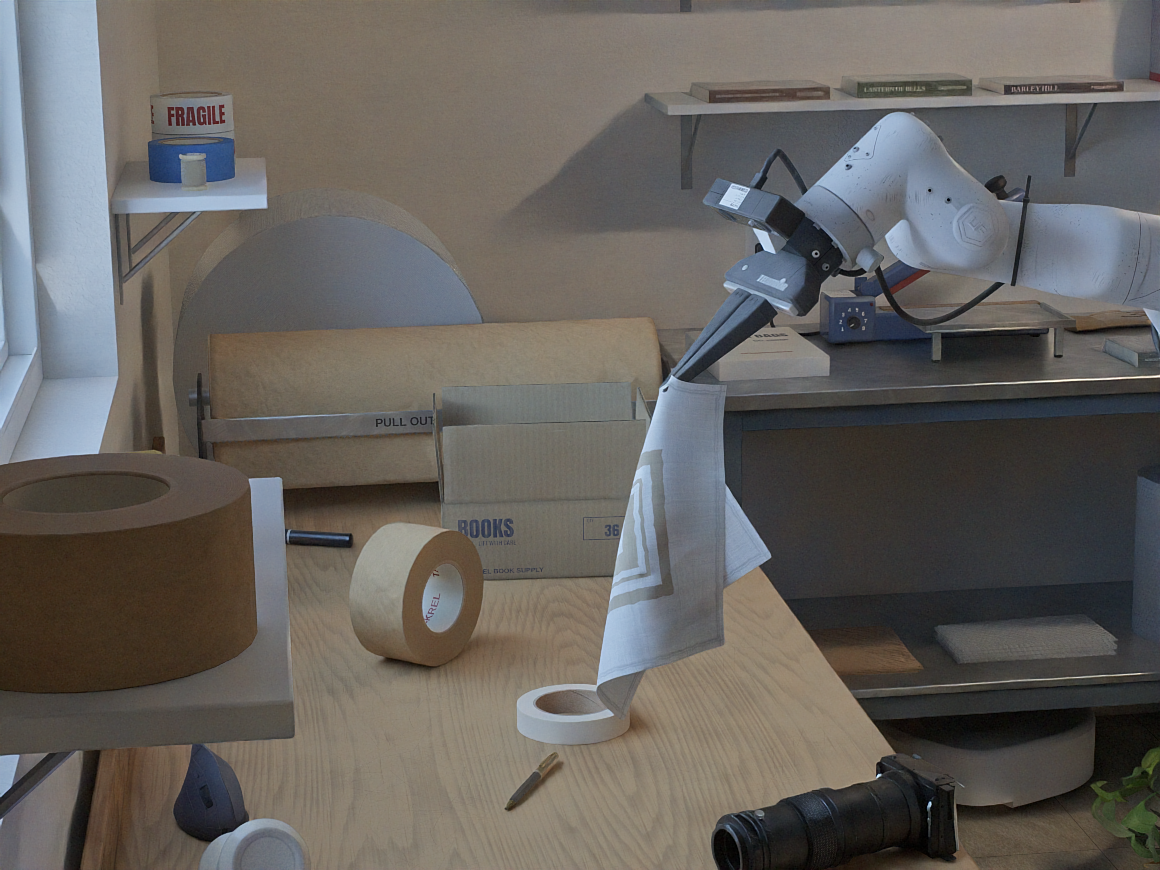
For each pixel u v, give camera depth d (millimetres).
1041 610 4801
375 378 3257
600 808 2243
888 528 4936
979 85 4711
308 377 3246
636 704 2519
